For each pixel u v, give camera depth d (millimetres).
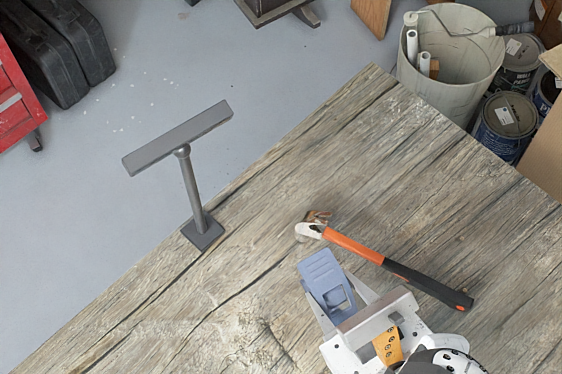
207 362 1178
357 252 1213
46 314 2000
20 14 2166
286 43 2462
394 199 1323
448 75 2319
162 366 1174
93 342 1193
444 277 1251
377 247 1277
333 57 2435
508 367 1178
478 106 2342
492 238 1287
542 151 1831
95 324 1207
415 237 1287
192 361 1178
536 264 1264
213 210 1310
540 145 1829
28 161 2233
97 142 2267
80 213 2149
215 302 1227
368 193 1329
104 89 2365
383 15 2355
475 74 2211
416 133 1392
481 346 1194
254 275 1250
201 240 1268
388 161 1362
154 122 2305
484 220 1304
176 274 1250
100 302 1226
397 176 1346
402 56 1996
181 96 2354
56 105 2333
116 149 2256
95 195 2178
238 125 2302
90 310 1219
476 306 1226
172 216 2146
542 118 2181
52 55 2104
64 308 2009
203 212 1295
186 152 1016
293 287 1240
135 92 2360
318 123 1402
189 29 2488
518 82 2227
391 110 1417
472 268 1259
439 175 1348
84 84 2283
